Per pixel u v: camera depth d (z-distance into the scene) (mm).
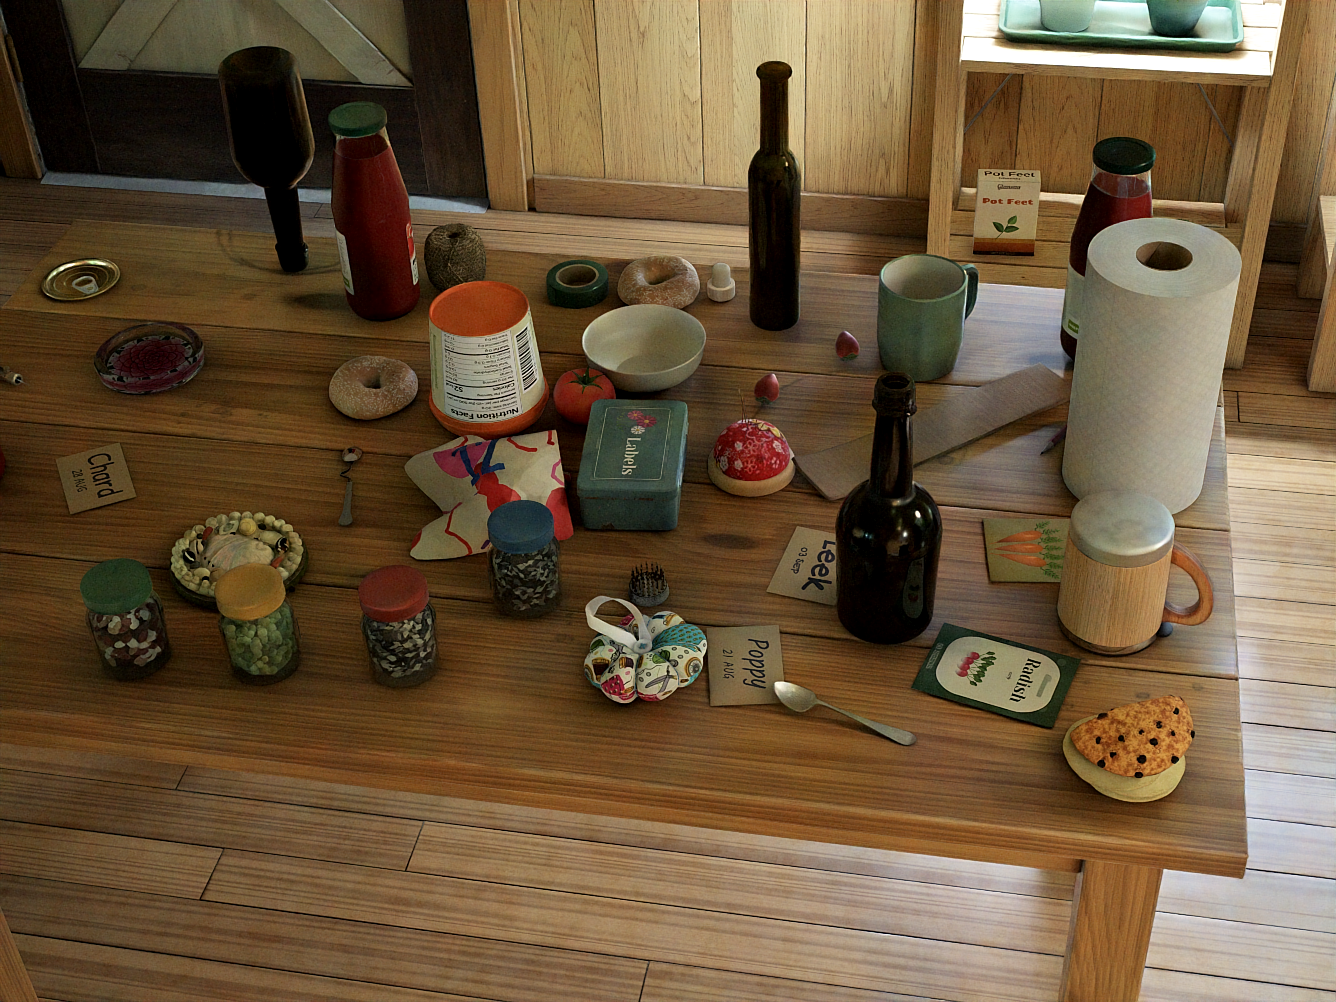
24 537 1702
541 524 1556
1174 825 1394
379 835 2388
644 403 1739
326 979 2219
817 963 2211
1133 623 1508
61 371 1903
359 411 1807
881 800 1422
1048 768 1442
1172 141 3245
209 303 1991
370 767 1492
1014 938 2228
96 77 3577
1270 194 2887
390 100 3488
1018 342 1881
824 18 3224
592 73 3373
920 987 2180
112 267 2047
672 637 1511
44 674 1562
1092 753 1390
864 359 1868
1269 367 3093
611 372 1793
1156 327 1539
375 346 1917
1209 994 2158
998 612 1578
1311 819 2352
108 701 1535
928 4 3173
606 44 3332
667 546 1659
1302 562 2722
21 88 3622
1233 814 1400
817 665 1537
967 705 1496
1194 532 1648
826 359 1870
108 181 3707
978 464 1732
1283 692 2523
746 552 1649
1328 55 3099
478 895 2307
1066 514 1674
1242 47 2841
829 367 1859
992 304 1935
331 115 1838
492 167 3516
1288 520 2795
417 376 1873
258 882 2335
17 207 3650
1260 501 2831
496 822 2397
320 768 1604
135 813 2431
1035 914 2254
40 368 1909
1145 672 1517
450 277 1962
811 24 3236
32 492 1752
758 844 2353
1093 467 1653
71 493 1745
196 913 2302
